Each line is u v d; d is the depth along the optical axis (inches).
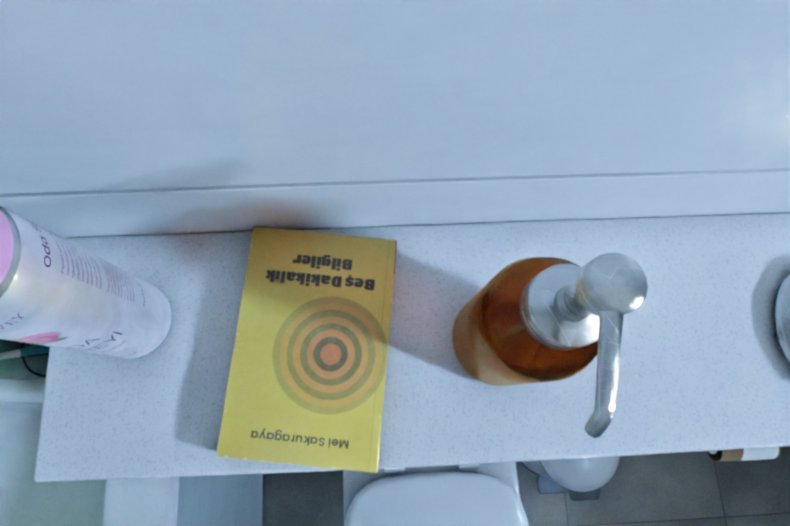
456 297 15.07
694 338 14.83
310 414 13.44
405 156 11.27
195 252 15.33
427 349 14.65
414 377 14.43
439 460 13.83
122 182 11.92
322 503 53.75
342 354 13.88
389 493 37.54
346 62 8.01
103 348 12.22
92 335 11.17
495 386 14.39
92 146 10.21
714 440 14.06
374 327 14.09
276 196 13.16
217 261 15.26
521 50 7.89
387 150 10.96
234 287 15.05
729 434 14.11
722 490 54.60
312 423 13.38
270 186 12.53
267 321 14.09
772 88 9.18
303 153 10.93
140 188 12.30
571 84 8.83
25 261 8.40
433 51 7.84
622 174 12.70
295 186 12.60
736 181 13.44
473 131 10.31
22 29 6.97
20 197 12.49
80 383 14.24
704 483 54.77
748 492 54.58
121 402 14.12
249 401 13.50
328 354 13.87
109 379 14.28
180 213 14.03
